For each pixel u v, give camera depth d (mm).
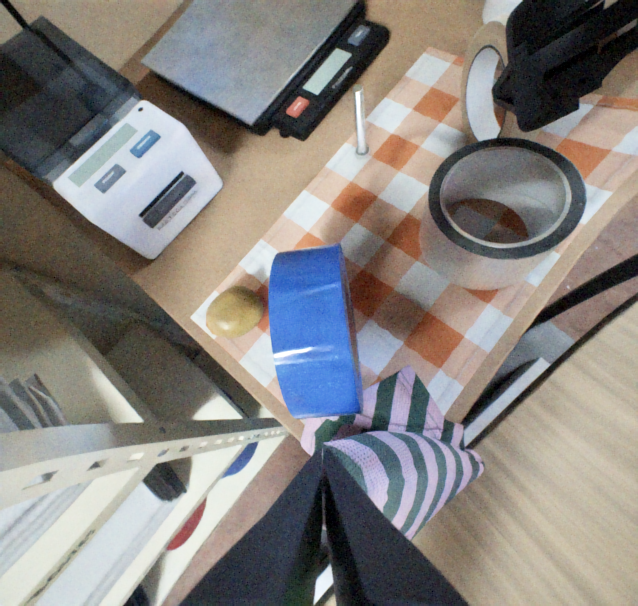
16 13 396
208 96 437
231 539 1066
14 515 349
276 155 429
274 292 222
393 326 332
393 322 333
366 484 140
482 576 323
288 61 430
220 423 594
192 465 708
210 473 696
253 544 69
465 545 330
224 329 322
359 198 384
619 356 357
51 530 403
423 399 304
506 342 311
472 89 358
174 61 468
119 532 607
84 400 446
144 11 531
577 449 339
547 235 262
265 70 433
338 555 82
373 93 432
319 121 420
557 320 1097
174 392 765
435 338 321
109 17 508
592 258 1139
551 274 323
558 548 321
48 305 520
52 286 593
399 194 377
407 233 360
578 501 328
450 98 406
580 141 358
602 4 191
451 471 247
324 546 887
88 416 438
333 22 437
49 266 628
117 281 758
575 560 319
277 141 436
